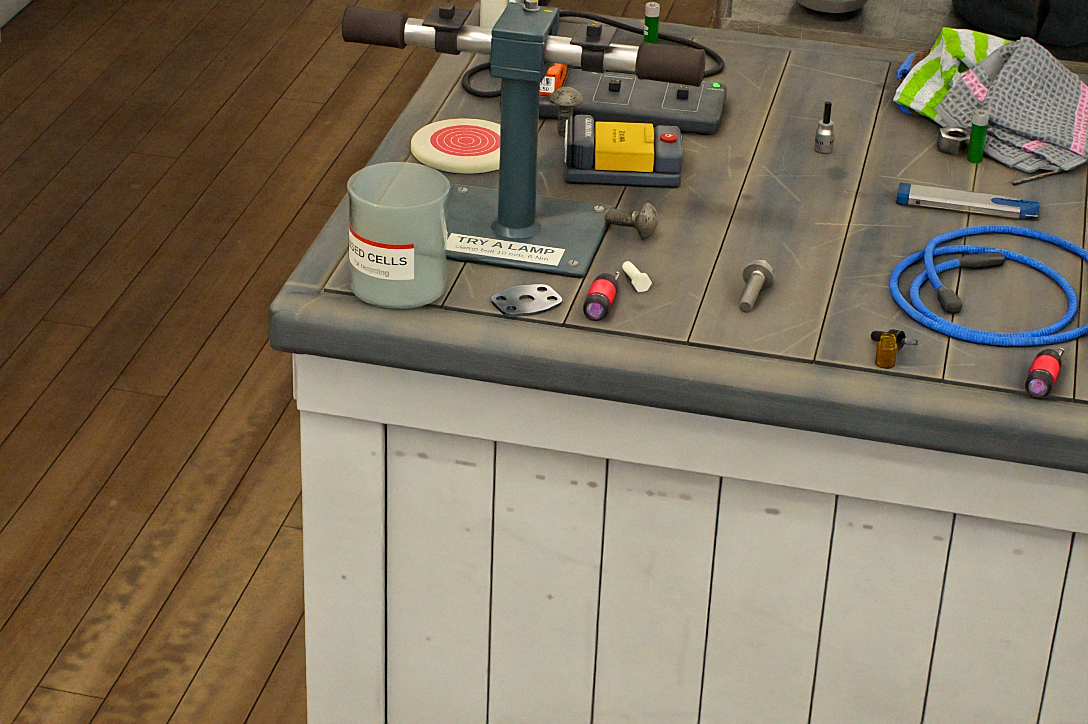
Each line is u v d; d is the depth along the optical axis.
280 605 2.965
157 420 3.330
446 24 1.877
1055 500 1.816
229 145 4.111
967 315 1.895
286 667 2.858
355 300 1.881
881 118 2.219
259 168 4.037
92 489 3.174
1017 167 2.132
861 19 3.494
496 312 1.872
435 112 2.200
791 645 1.964
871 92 2.271
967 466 1.818
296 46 4.497
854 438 1.829
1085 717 1.932
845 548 1.903
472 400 1.894
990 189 2.096
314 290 1.894
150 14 4.609
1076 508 1.815
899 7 3.541
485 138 2.128
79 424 3.314
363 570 2.021
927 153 2.156
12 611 2.934
